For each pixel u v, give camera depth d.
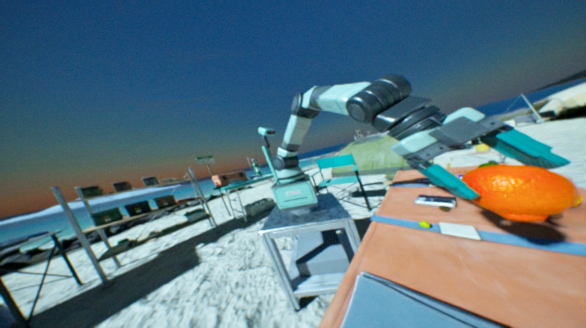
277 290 0.743
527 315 0.200
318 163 1.994
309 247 0.763
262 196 3.301
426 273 0.288
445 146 0.170
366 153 3.177
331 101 0.289
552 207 0.136
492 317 0.205
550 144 2.461
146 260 1.382
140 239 1.296
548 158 0.146
